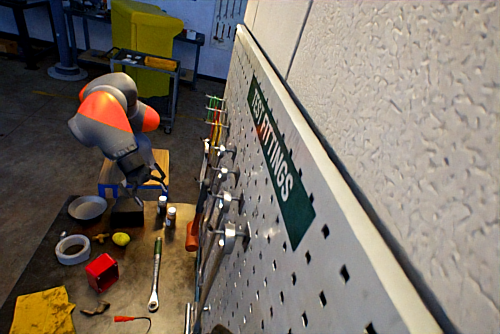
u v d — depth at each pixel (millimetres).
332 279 194
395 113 182
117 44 3596
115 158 772
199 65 5352
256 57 527
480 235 122
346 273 213
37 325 801
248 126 524
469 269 125
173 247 1137
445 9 154
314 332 209
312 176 242
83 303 880
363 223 186
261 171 401
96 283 865
